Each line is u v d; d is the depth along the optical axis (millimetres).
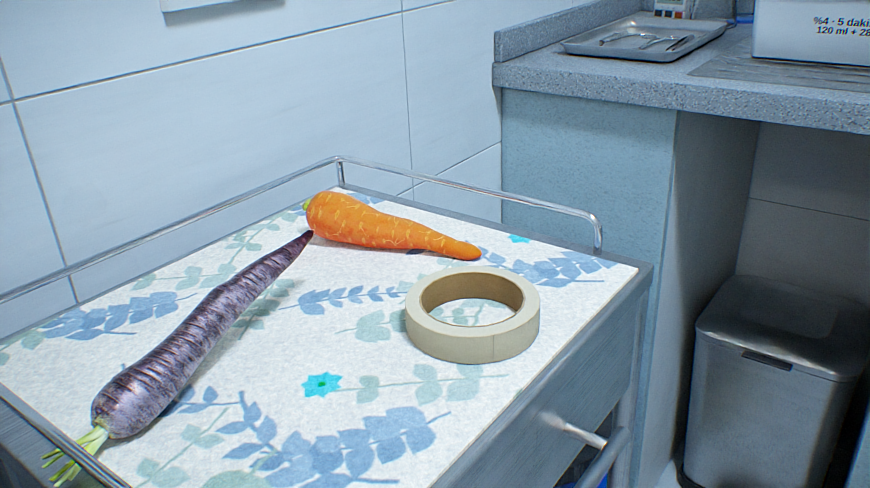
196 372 478
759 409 1255
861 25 935
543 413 476
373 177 945
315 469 390
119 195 653
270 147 787
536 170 1172
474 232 658
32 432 434
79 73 597
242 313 491
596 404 566
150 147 667
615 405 658
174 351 436
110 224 652
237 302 480
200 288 585
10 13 543
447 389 449
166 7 636
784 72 960
